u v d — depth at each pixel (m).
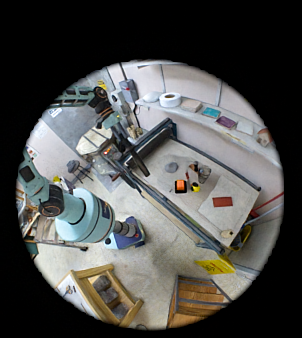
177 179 0.966
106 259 1.633
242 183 0.820
